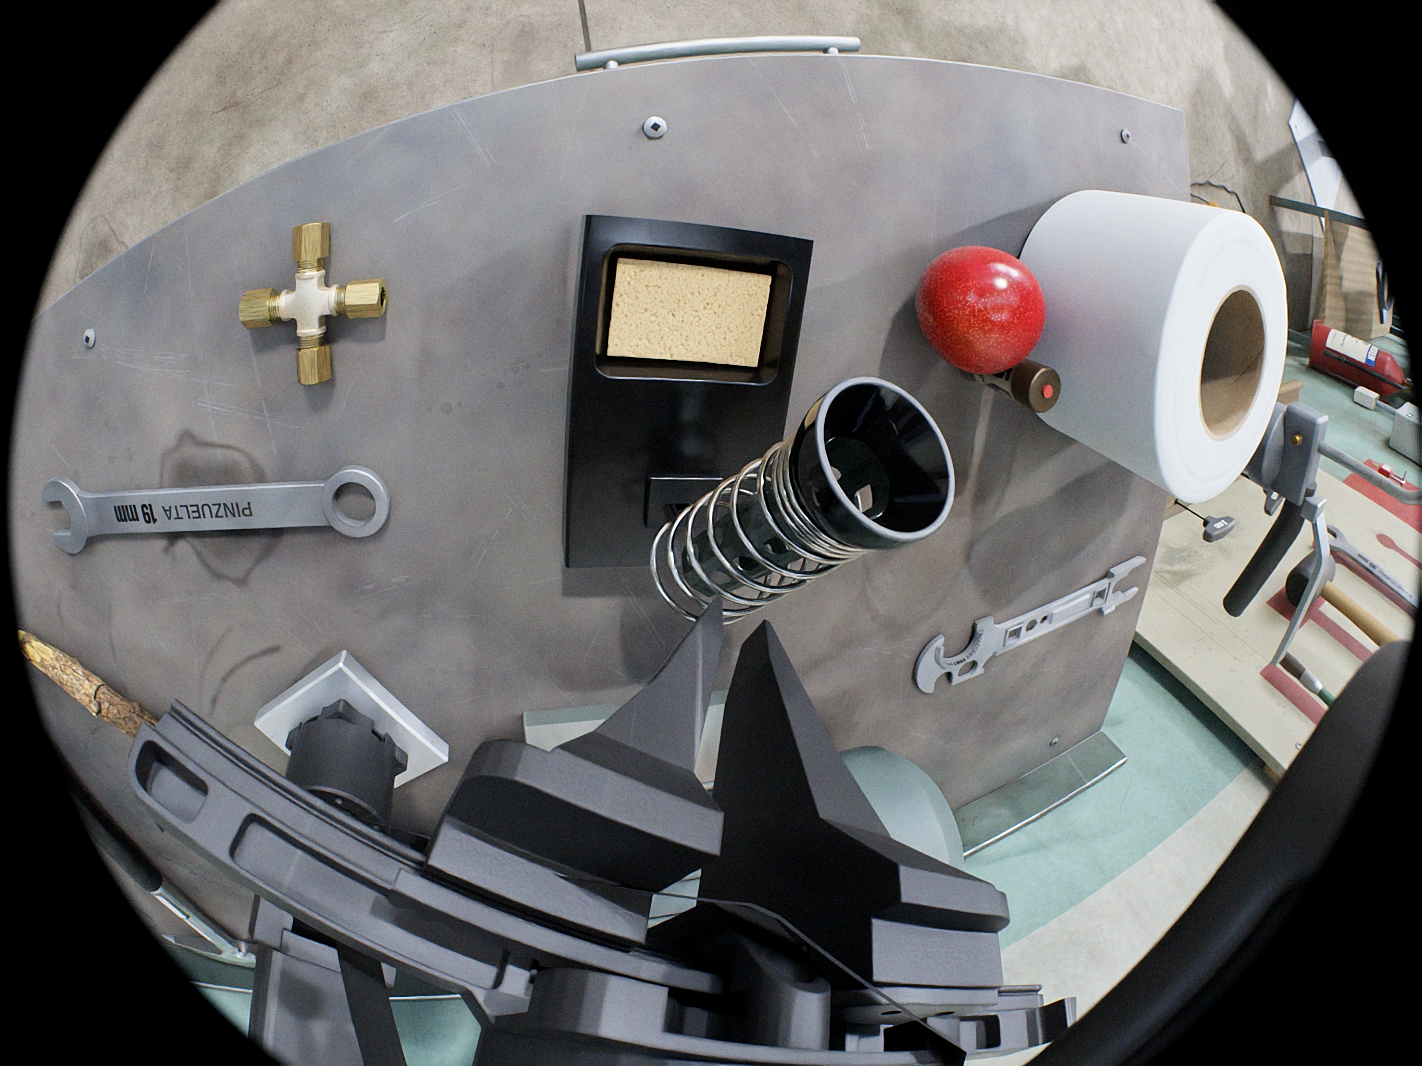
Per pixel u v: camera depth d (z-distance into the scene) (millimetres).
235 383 214
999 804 505
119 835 271
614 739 86
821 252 265
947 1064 52
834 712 395
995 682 437
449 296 231
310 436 235
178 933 352
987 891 77
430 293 228
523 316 243
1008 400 327
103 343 178
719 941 68
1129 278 220
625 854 65
